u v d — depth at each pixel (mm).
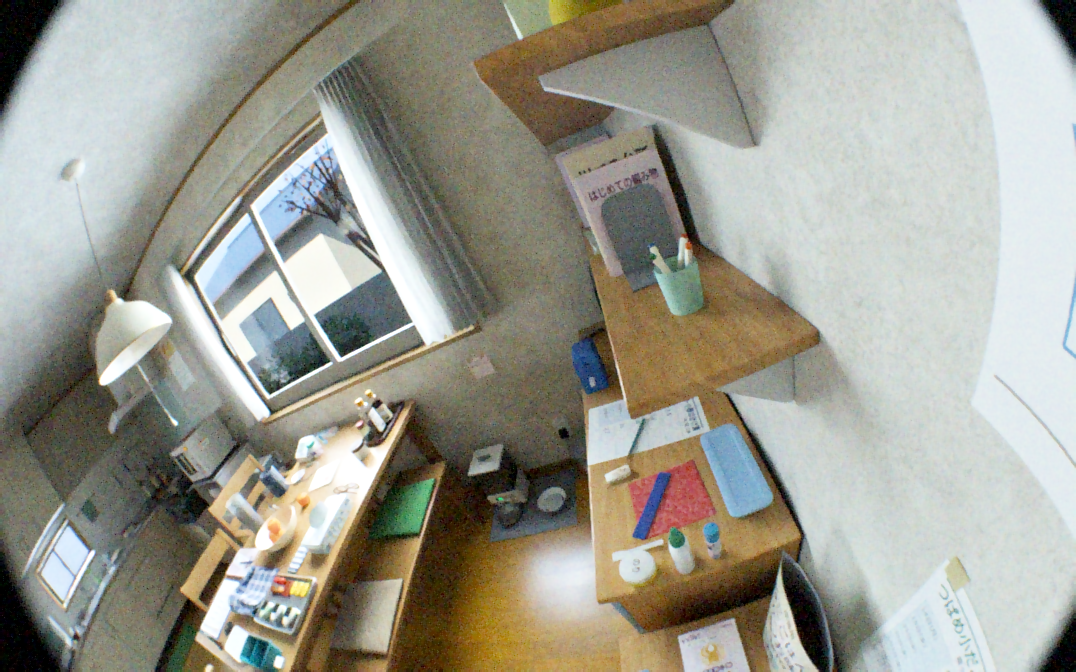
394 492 1493
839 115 151
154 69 423
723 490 577
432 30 974
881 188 145
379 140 1087
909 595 153
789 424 450
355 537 1049
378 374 1618
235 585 833
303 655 567
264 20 663
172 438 2123
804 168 221
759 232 358
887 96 104
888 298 175
